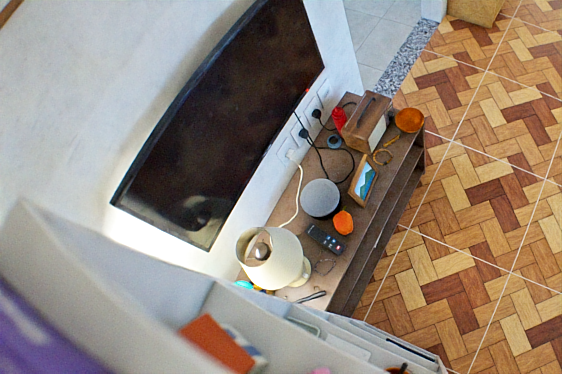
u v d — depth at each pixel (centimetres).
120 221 76.3
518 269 198.3
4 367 10.0
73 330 16.4
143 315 17.7
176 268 41.0
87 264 18.7
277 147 135.7
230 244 129.5
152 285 37.4
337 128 153.5
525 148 221.8
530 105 231.9
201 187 90.3
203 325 40.5
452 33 251.7
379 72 240.0
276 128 113.9
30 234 18.3
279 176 145.6
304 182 153.8
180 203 84.4
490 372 181.0
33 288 17.0
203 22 77.5
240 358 39.7
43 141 49.3
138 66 65.5
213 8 78.2
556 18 259.2
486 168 217.3
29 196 49.4
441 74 239.4
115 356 16.1
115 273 31.2
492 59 244.0
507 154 220.4
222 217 104.4
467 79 238.1
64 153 55.1
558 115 229.8
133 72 64.9
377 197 151.6
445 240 203.6
